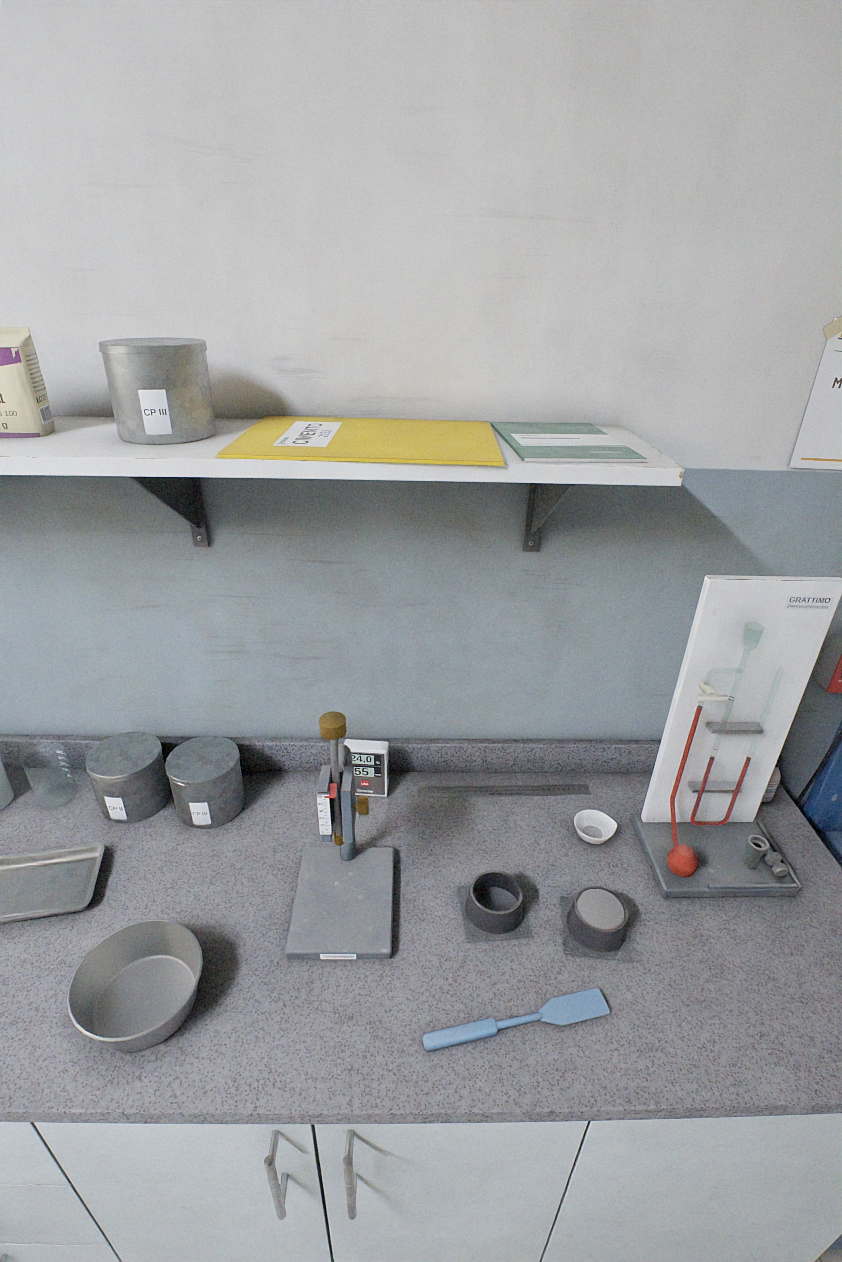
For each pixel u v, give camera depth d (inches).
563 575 41.12
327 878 38.48
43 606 41.52
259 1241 37.71
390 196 30.80
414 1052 30.42
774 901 38.47
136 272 32.18
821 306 33.51
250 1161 32.12
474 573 40.94
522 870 40.22
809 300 33.36
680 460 37.54
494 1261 40.13
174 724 46.50
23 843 41.01
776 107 29.23
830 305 33.49
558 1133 31.14
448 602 41.94
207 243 31.62
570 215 31.32
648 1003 32.78
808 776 50.26
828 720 47.48
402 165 30.18
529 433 32.90
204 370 29.90
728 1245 39.78
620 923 34.96
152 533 39.18
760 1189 35.36
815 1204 36.77
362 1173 33.03
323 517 38.89
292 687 45.06
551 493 33.77
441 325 33.72
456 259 32.20
